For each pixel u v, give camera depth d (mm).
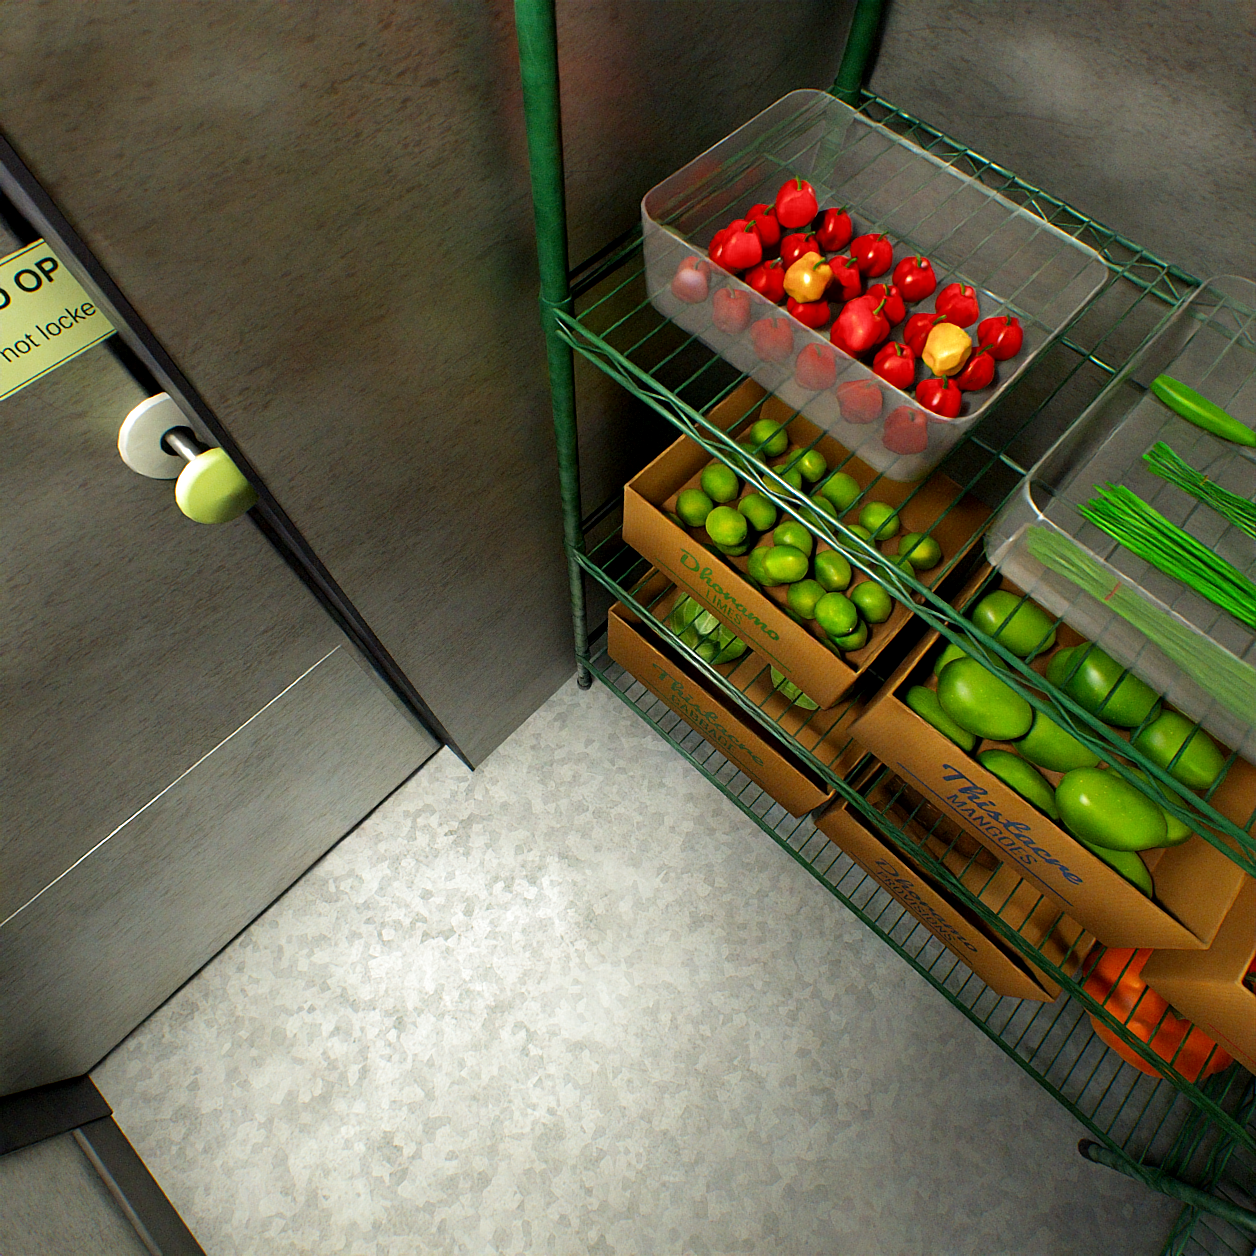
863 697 1381
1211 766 846
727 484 1007
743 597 879
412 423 653
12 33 304
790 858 1464
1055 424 886
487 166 526
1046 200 706
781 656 915
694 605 1300
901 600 559
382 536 733
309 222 454
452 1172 1245
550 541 1044
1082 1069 1333
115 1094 1274
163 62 347
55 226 357
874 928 1253
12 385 461
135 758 795
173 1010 1326
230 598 740
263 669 864
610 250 659
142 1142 1248
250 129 394
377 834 1457
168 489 599
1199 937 712
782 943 1402
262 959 1363
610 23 523
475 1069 1305
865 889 1445
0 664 590
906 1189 1255
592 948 1389
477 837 1461
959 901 1223
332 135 429
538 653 1328
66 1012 1059
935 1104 1305
